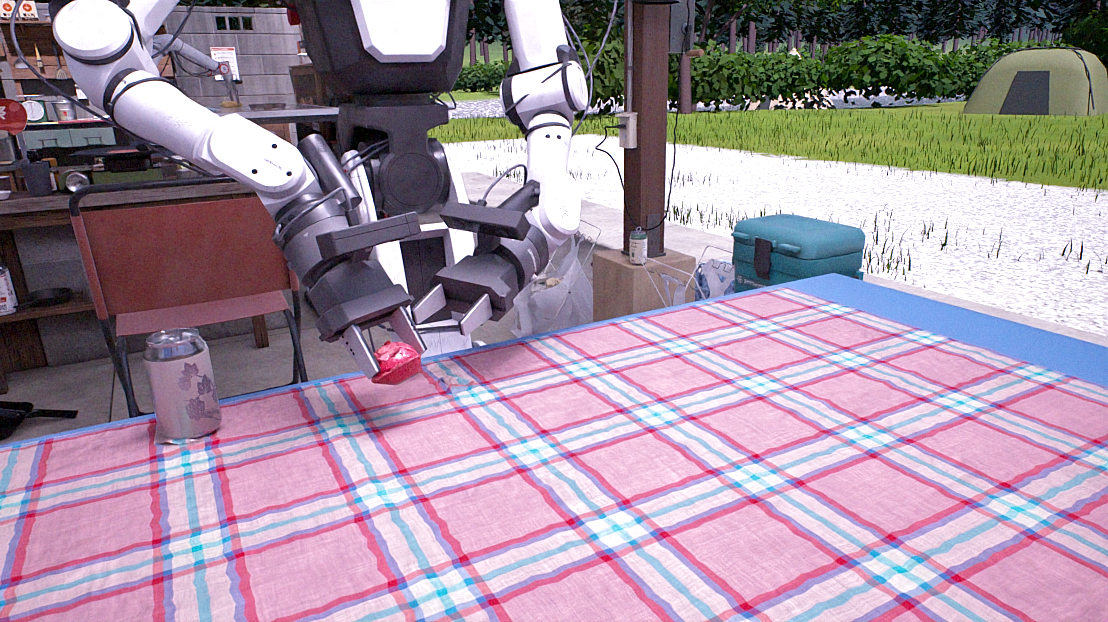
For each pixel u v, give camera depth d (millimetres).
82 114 6711
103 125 6340
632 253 2691
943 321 1177
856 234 1956
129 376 2055
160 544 651
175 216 1990
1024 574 587
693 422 855
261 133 820
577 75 1158
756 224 2060
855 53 21604
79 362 3034
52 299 2772
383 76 1053
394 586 590
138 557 633
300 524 675
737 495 706
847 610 553
